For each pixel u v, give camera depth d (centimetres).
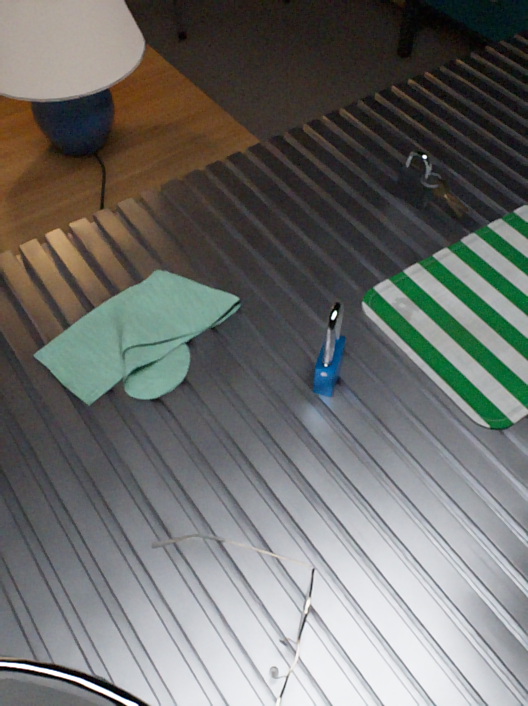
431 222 80.7
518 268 75.8
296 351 69.6
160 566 56.6
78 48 96.9
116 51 100.7
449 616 54.3
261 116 245.3
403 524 58.7
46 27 94.2
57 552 57.3
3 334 72.0
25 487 60.8
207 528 59.4
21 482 61.1
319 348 69.8
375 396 66.4
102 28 98.0
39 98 99.2
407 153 88.3
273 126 241.8
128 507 59.6
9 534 58.2
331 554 57.1
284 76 260.3
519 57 101.7
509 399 65.7
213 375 69.3
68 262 77.0
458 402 65.5
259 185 84.7
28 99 99.3
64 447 64.5
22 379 69.1
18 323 71.8
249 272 76.0
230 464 62.1
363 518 59.0
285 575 57.0
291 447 63.1
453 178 86.7
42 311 72.8
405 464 62.0
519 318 71.6
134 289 73.6
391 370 68.2
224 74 261.2
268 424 64.5
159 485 60.9
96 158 117.5
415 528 58.5
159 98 127.9
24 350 69.7
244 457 62.7
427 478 62.0
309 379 67.6
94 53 98.3
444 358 68.6
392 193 83.7
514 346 69.4
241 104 249.6
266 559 58.1
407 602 54.8
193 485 60.9
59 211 109.6
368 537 58.0
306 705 50.4
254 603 56.0
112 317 71.6
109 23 98.8
